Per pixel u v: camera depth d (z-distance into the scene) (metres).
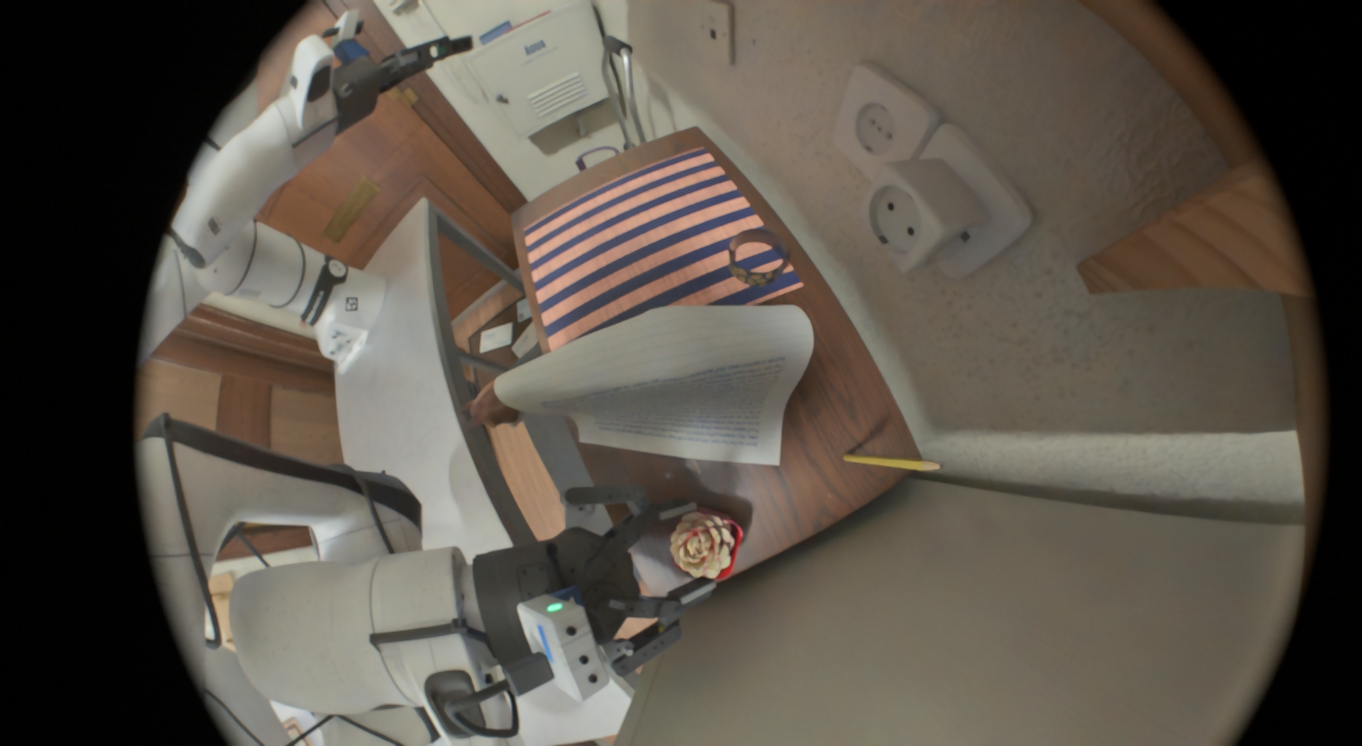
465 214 0.692
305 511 0.051
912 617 0.132
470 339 1.128
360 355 0.265
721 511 0.279
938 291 0.183
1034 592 0.088
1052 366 0.116
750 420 0.281
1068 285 0.084
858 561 0.224
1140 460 0.065
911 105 0.093
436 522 0.243
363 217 0.364
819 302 0.297
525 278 0.303
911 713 0.076
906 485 0.313
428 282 0.276
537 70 0.342
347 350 0.251
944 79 0.068
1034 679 0.051
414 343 0.263
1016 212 0.086
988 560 0.132
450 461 0.249
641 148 0.321
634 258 0.301
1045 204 0.073
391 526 0.120
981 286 0.143
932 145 0.104
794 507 0.279
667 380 0.175
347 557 0.079
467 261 0.884
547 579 0.123
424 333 0.264
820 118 0.168
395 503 0.129
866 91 0.108
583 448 0.285
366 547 0.094
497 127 0.487
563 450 0.840
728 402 0.250
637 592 0.175
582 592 0.150
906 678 0.095
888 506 0.291
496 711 0.066
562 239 0.306
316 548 0.070
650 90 0.404
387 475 0.134
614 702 0.226
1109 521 0.077
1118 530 0.067
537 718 0.221
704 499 0.280
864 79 0.102
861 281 0.268
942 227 0.098
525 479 1.080
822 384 0.289
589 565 0.152
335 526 0.078
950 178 0.101
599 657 0.081
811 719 0.099
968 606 0.112
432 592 0.079
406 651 0.053
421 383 0.258
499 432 1.098
